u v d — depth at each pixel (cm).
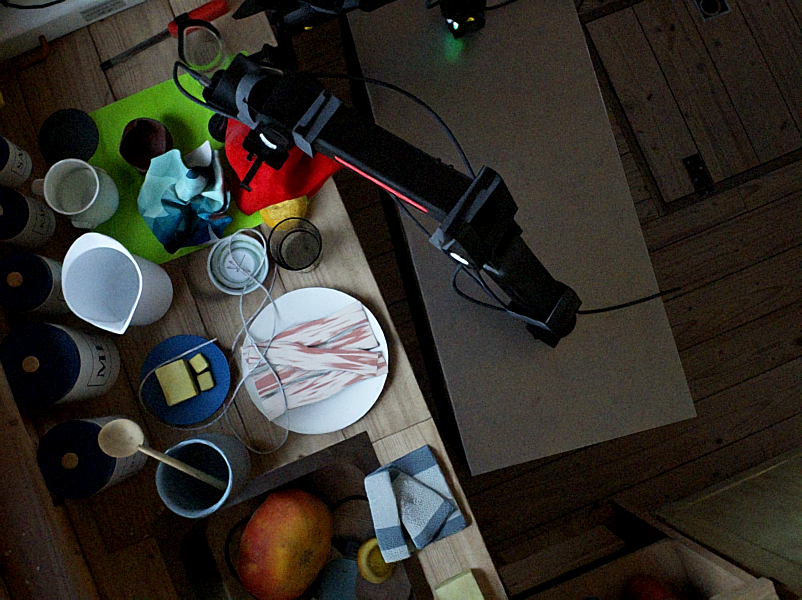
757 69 213.7
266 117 83.3
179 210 117.2
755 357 206.9
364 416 118.2
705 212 210.2
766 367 206.7
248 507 131.3
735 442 205.0
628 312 119.0
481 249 84.8
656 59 214.0
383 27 122.7
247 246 119.3
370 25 122.8
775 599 115.9
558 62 122.3
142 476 117.3
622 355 118.4
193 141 121.6
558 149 121.1
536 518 203.2
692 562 149.3
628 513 187.7
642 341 118.6
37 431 113.5
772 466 189.8
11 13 115.5
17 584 89.0
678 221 210.0
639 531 183.9
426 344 186.4
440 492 116.1
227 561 129.8
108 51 123.0
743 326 207.6
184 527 116.5
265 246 117.8
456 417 117.6
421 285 119.3
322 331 117.1
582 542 190.1
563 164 120.9
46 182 110.1
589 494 203.8
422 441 117.8
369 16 122.9
